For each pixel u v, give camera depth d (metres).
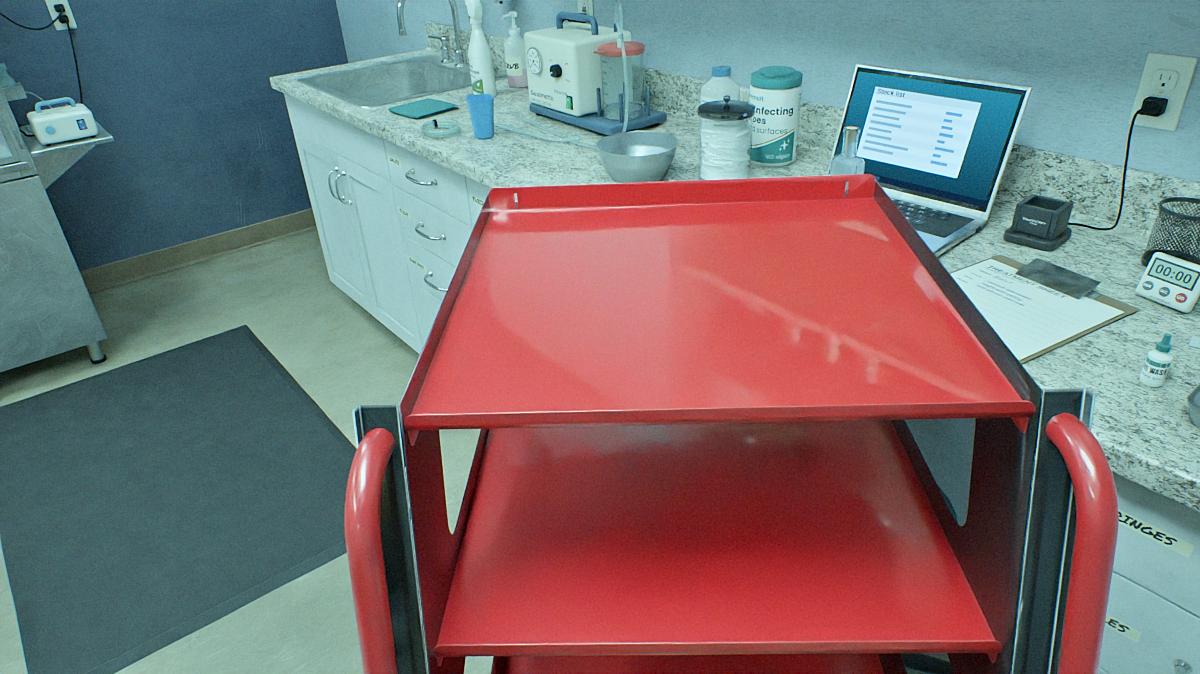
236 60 3.501
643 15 2.136
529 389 0.601
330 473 2.325
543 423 0.560
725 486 0.780
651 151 1.762
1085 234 1.363
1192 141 1.272
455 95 2.429
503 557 0.713
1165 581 0.934
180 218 3.598
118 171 3.377
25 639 1.868
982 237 1.373
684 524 0.738
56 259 2.703
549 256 0.806
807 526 0.728
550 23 2.467
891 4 1.582
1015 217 1.339
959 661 0.687
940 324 0.655
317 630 1.854
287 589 1.966
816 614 0.643
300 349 2.971
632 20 2.176
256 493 2.264
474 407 0.585
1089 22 1.325
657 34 2.120
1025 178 1.475
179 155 3.500
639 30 2.168
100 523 2.188
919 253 0.757
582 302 0.718
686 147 1.882
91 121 2.643
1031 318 1.123
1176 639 0.949
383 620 0.535
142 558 2.066
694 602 0.660
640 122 1.995
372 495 0.522
